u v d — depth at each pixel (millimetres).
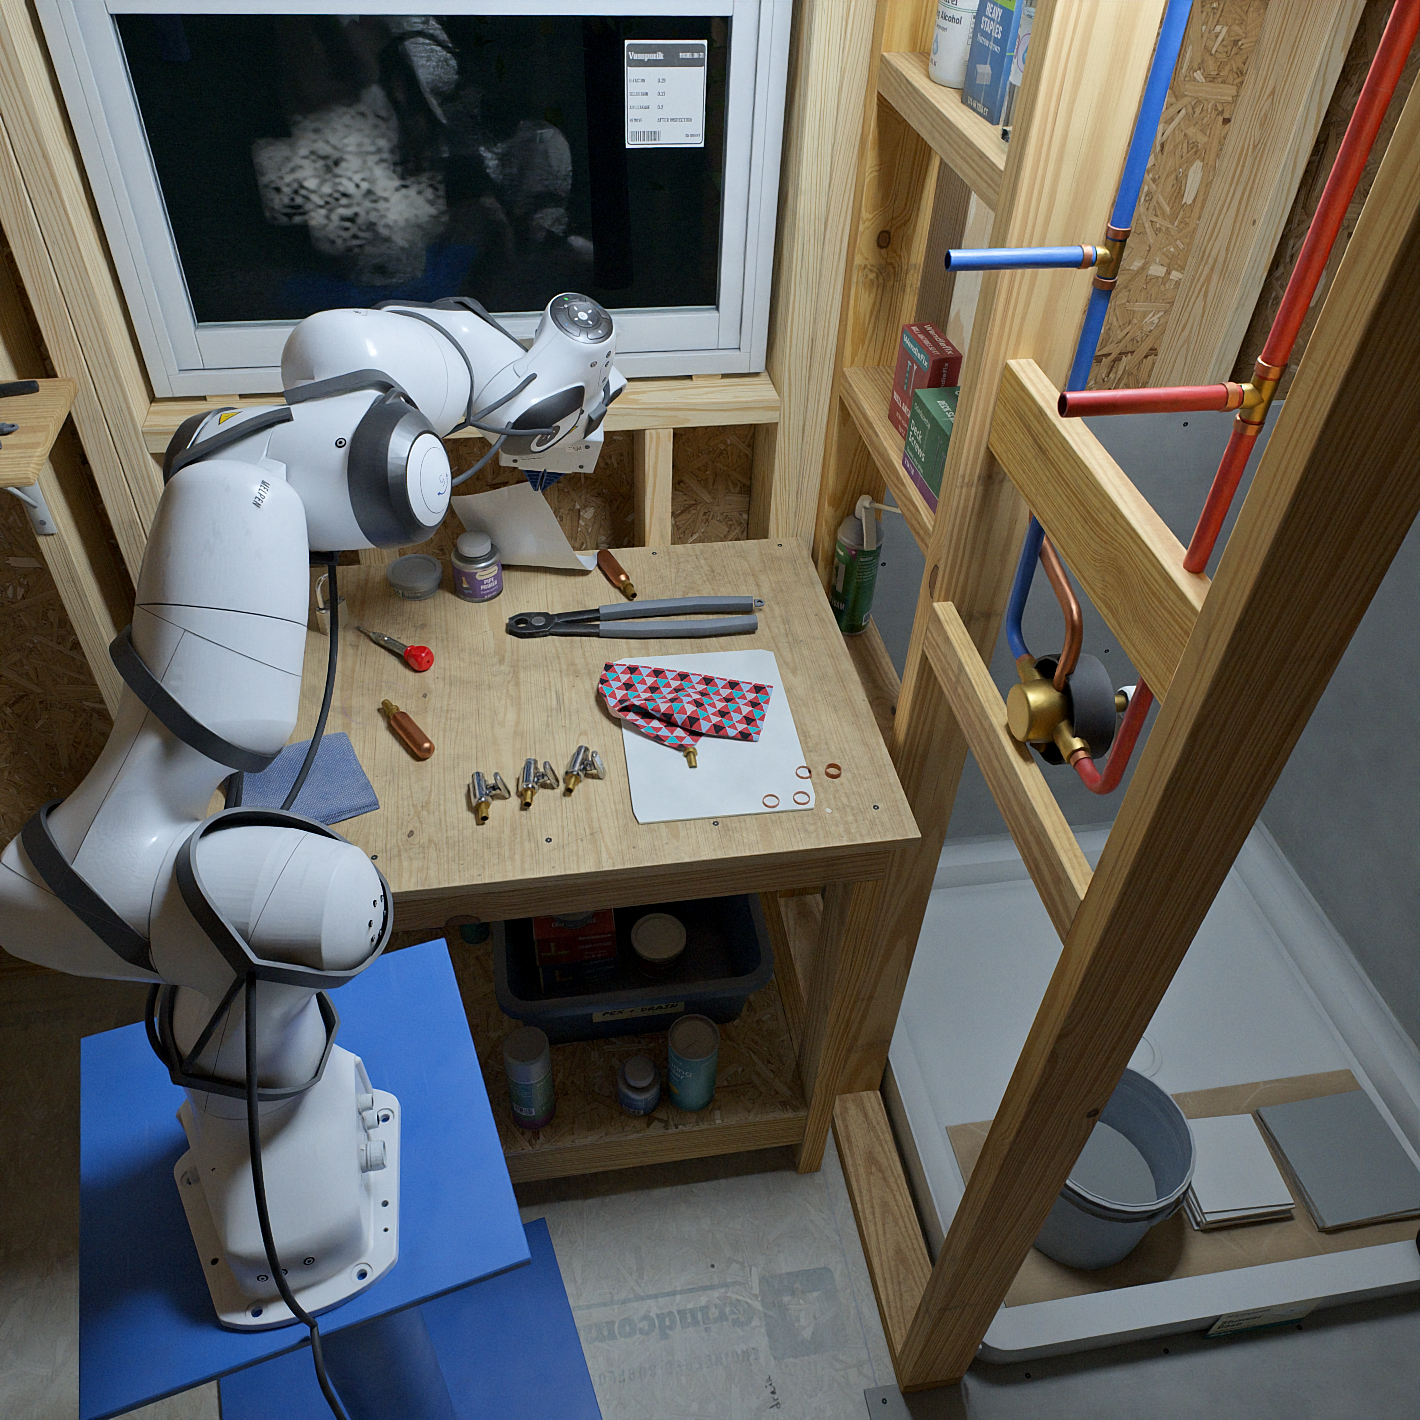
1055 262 905
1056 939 2228
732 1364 1694
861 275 1448
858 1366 1698
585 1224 1835
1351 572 710
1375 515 682
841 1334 1729
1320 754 2154
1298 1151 1894
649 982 1928
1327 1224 1806
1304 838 2220
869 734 1435
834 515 1686
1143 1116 1787
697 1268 1792
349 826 1293
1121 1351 1721
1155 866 886
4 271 1429
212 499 762
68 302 1352
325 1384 881
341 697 1448
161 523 767
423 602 1595
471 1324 1707
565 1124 1745
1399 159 563
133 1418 1614
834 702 1476
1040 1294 1740
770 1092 1797
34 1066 1997
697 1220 1846
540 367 1199
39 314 1355
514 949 1861
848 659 1540
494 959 1763
